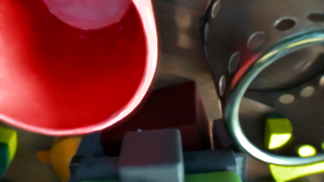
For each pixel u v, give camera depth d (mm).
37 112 167
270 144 258
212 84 257
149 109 243
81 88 181
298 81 251
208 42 204
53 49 202
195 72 251
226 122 164
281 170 278
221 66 170
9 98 164
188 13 221
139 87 142
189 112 226
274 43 137
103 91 172
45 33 206
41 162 335
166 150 157
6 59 174
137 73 147
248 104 268
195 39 233
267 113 271
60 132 161
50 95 177
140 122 234
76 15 217
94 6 212
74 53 206
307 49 232
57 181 355
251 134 290
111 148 235
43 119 165
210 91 262
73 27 221
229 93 153
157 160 150
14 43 182
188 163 181
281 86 255
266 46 139
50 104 172
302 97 237
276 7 153
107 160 190
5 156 289
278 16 147
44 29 207
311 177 327
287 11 147
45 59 194
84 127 159
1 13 174
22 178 357
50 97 176
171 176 148
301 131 209
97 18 218
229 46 166
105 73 183
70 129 161
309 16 216
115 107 155
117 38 205
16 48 182
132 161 150
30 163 337
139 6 118
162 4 218
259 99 246
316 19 217
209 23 207
